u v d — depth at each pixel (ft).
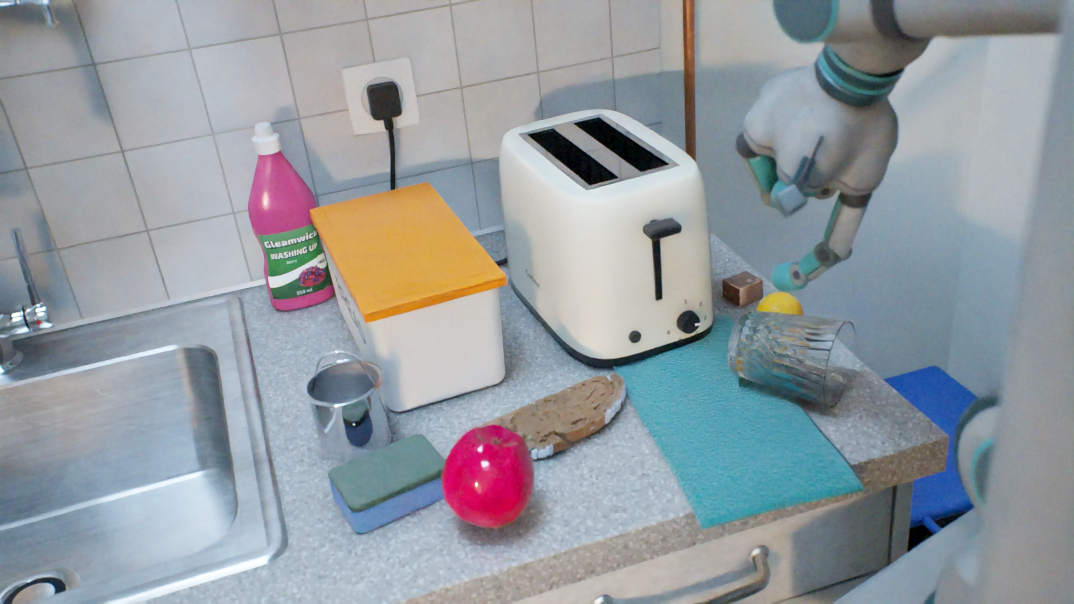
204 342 4.081
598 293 3.508
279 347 4.011
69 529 4.104
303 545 3.054
